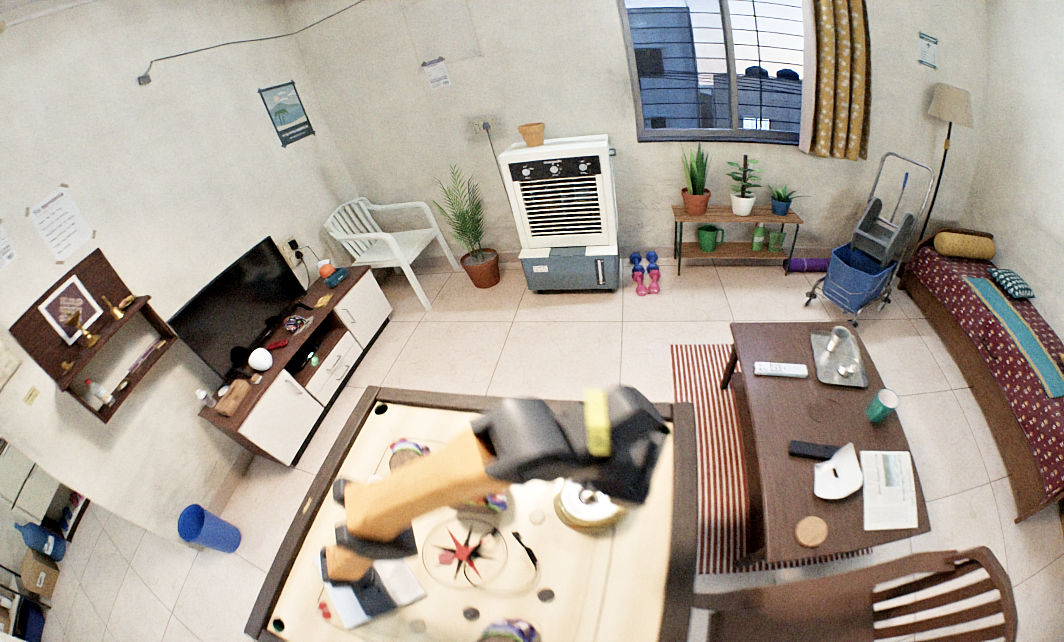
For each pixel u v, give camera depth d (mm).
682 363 1659
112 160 809
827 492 674
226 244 1504
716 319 1852
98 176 765
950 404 993
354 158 2270
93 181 748
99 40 464
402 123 2034
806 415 887
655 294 2119
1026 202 737
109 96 671
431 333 2201
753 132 1766
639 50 1552
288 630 428
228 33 1119
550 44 1544
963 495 654
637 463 387
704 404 1450
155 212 1086
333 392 1793
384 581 532
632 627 416
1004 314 817
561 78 1688
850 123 1306
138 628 581
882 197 1627
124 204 923
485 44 1591
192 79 1053
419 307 2455
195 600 846
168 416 1149
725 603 512
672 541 523
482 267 2330
